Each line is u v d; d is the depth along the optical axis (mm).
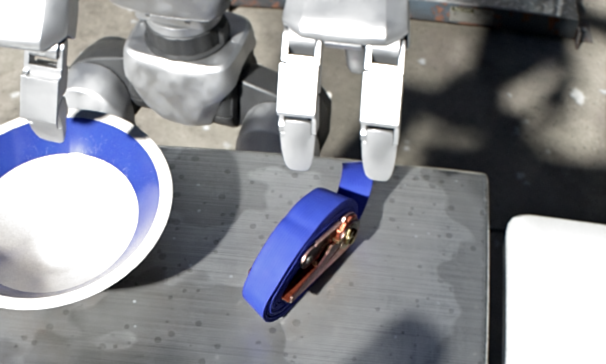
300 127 655
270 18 2135
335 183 807
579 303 757
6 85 2149
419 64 2006
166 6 947
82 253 796
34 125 668
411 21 2076
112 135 784
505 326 770
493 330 1674
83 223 807
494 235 1769
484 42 2017
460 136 1895
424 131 1913
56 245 805
